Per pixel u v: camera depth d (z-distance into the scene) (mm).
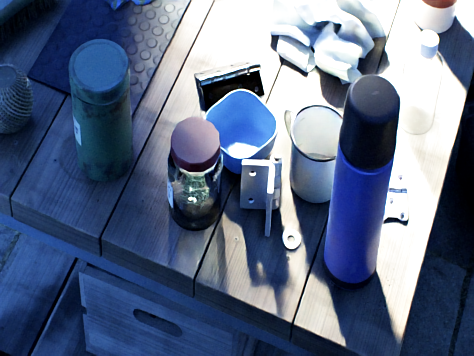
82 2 1741
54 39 1690
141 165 1559
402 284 1462
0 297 2109
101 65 1460
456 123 1633
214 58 1688
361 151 1289
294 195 1541
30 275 2142
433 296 2459
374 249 1412
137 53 1681
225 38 1714
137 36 1702
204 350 1902
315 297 1444
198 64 1679
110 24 1715
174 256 1471
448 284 2480
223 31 1723
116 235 1487
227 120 1598
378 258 1485
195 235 1493
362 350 1401
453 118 1639
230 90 1636
